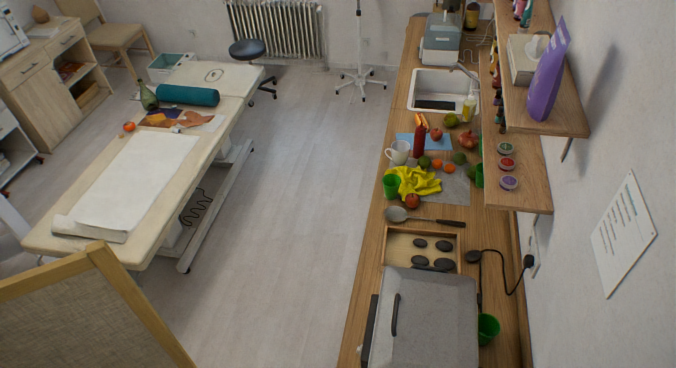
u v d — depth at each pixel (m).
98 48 4.262
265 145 3.675
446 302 1.317
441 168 2.051
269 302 2.601
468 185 1.962
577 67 1.234
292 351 2.377
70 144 3.830
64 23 3.752
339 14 4.128
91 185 2.508
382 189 1.974
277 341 2.423
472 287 1.362
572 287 1.087
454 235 1.735
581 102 1.171
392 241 1.750
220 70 3.399
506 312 1.513
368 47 4.310
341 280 2.685
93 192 2.464
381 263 1.632
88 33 4.495
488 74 1.844
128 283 0.907
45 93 3.587
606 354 0.871
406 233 1.776
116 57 4.778
